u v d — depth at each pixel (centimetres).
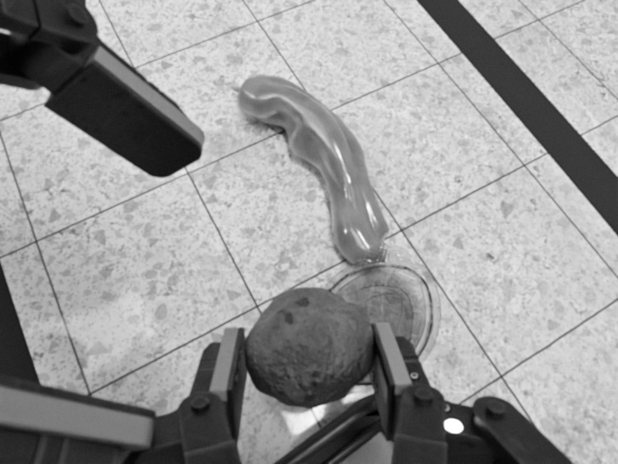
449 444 12.0
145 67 36.5
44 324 28.2
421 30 38.9
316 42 38.0
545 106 36.0
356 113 35.2
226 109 35.0
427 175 33.2
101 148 33.4
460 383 27.5
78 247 30.3
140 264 30.0
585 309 29.5
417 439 10.5
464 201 32.4
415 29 38.9
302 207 31.9
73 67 10.6
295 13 39.3
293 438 26.1
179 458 11.9
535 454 10.5
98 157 33.1
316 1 39.9
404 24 39.1
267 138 34.1
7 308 28.5
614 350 28.5
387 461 25.2
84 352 27.6
